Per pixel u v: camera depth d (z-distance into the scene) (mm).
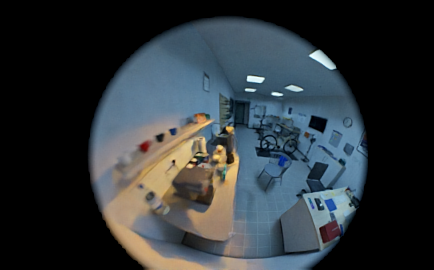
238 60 1167
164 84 406
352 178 604
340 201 419
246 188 1705
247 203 1399
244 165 2389
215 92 1572
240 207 1333
